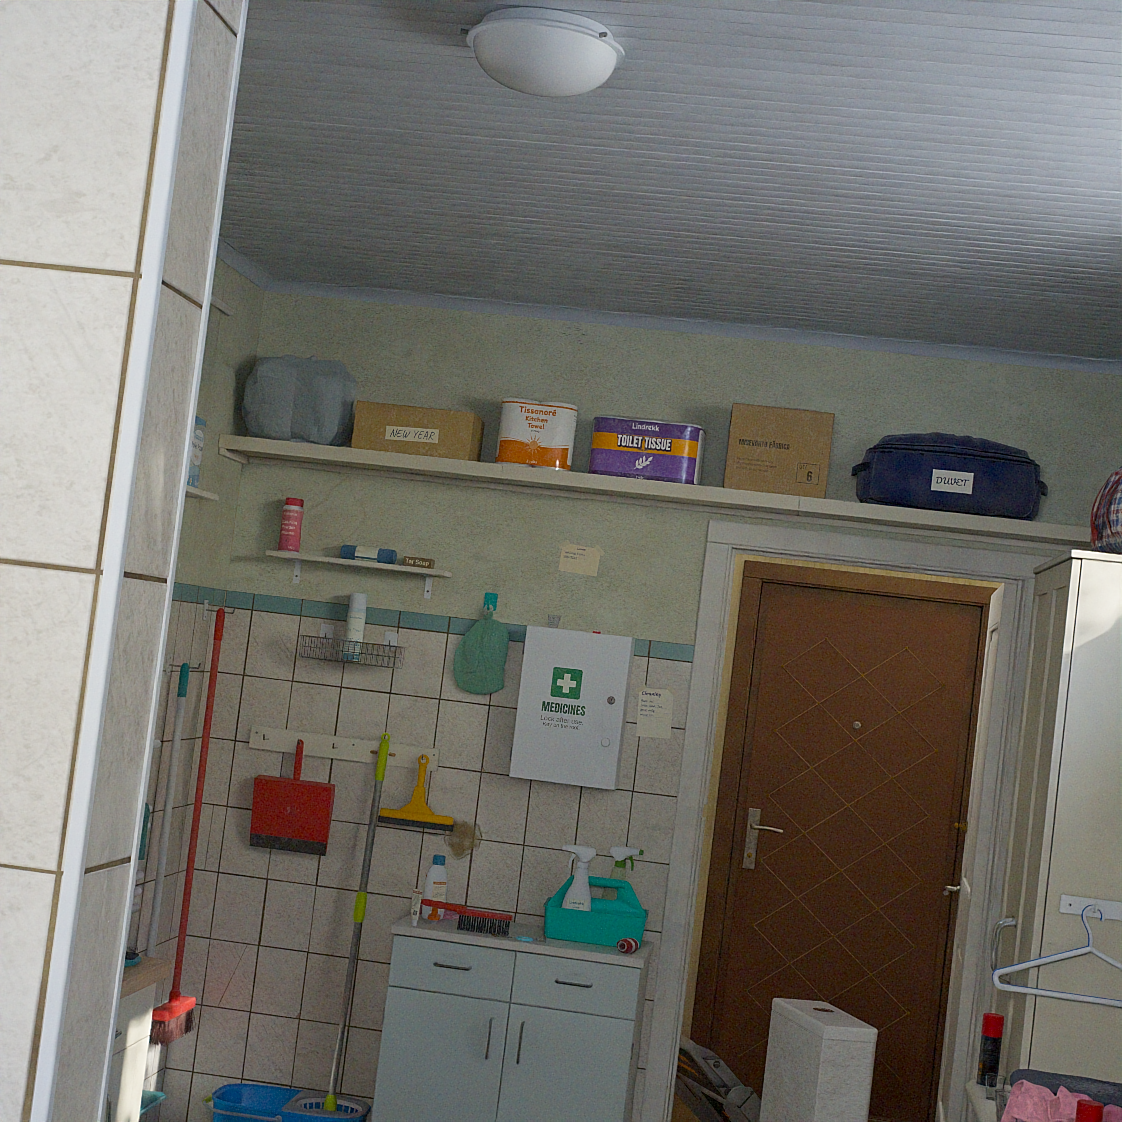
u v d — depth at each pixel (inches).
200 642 234.22
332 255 222.85
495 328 240.33
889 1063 303.87
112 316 53.11
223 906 239.69
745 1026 306.78
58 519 52.90
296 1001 237.87
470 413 230.08
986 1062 160.09
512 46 128.55
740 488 225.65
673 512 236.31
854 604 308.85
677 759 234.36
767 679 309.84
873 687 307.75
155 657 56.60
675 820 233.36
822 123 147.13
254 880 239.46
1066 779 163.16
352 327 242.45
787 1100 199.06
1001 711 235.28
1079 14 117.96
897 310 215.80
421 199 188.82
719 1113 250.98
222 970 239.20
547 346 239.43
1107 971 161.79
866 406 234.41
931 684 306.78
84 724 52.36
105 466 52.86
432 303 241.06
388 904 237.32
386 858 237.71
